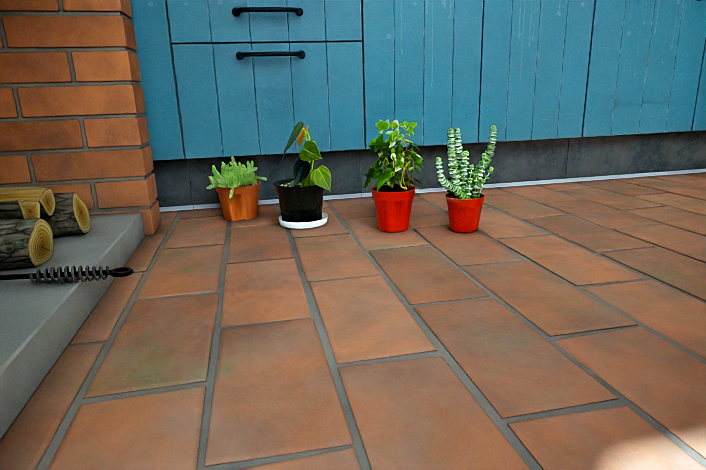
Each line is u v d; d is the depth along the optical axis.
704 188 1.490
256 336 0.664
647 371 0.557
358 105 1.388
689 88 1.583
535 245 1.010
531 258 0.934
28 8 1.000
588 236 1.058
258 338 0.659
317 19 1.308
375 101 1.394
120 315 0.750
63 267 0.778
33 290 0.687
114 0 1.026
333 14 1.313
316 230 1.170
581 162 1.648
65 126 1.068
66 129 1.070
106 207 1.127
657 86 1.559
